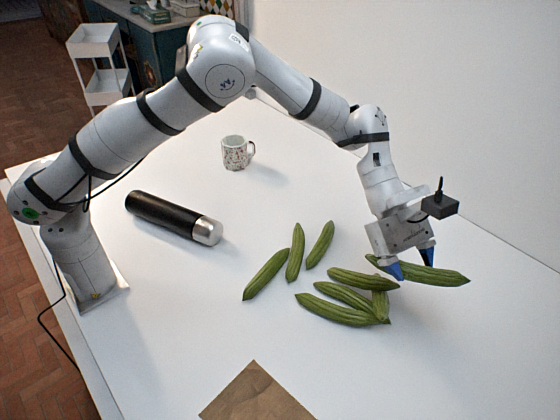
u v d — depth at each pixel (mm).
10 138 2641
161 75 2385
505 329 805
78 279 757
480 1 806
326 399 680
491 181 968
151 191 1119
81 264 734
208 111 523
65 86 3337
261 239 984
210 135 1382
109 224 1005
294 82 578
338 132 680
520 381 718
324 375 714
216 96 498
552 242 914
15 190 588
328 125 632
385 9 987
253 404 667
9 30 4513
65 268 732
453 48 895
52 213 616
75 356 726
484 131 925
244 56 467
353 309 789
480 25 827
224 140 1196
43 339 1498
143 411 652
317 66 1272
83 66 3712
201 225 922
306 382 702
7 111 2944
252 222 1032
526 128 847
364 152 1278
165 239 970
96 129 534
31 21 4826
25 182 580
